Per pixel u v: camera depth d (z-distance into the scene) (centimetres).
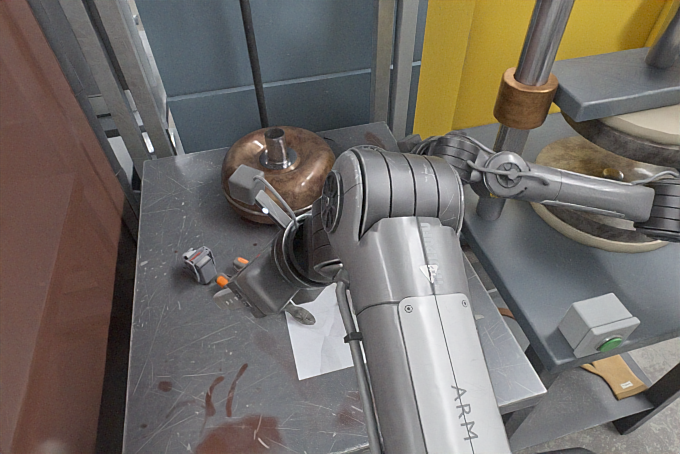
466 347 23.1
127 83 98.3
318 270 35.6
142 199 94.1
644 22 105.3
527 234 88.3
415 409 21.5
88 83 99.0
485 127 114.3
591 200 66.1
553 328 73.6
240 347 69.8
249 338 70.8
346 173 26.1
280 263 38.8
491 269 83.9
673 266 82.2
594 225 82.9
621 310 67.4
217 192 95.3
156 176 99.3
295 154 88.9
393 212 25.4
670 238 67.2
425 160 27.7
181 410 63.0
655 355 159.4
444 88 89.0
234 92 113.3
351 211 25.3
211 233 86.9
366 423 23.6
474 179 66.3
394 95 120.1
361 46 115.7
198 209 91.7
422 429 21.1
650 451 137.3
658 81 71.3
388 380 22.6
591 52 107.5
